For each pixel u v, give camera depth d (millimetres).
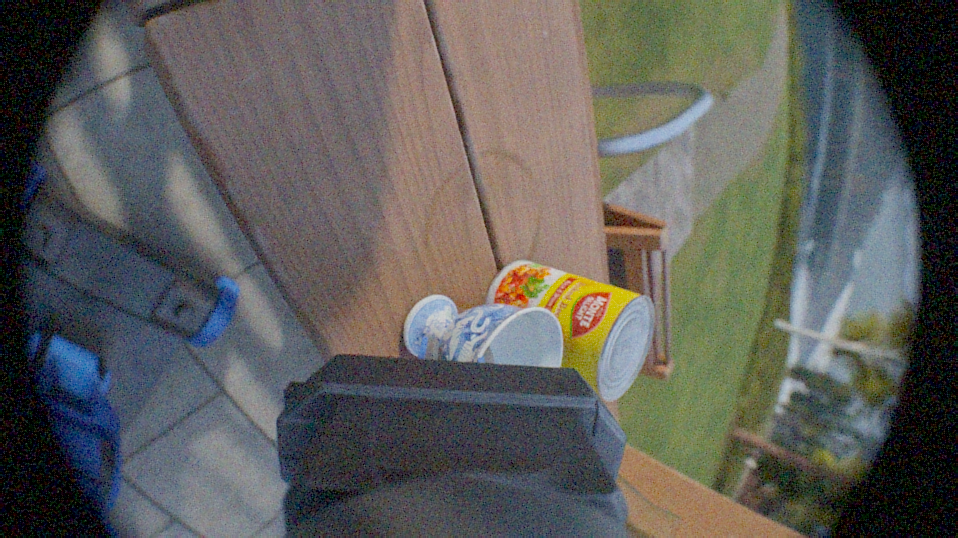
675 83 1263
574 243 370
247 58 158
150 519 1077
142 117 878
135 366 856
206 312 911
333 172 198
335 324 220
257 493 1333
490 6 238
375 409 115
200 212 1028
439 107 231
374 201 218
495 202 284
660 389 4423
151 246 902
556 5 277
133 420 872
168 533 1126
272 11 159
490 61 249
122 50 802
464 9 226
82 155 804
